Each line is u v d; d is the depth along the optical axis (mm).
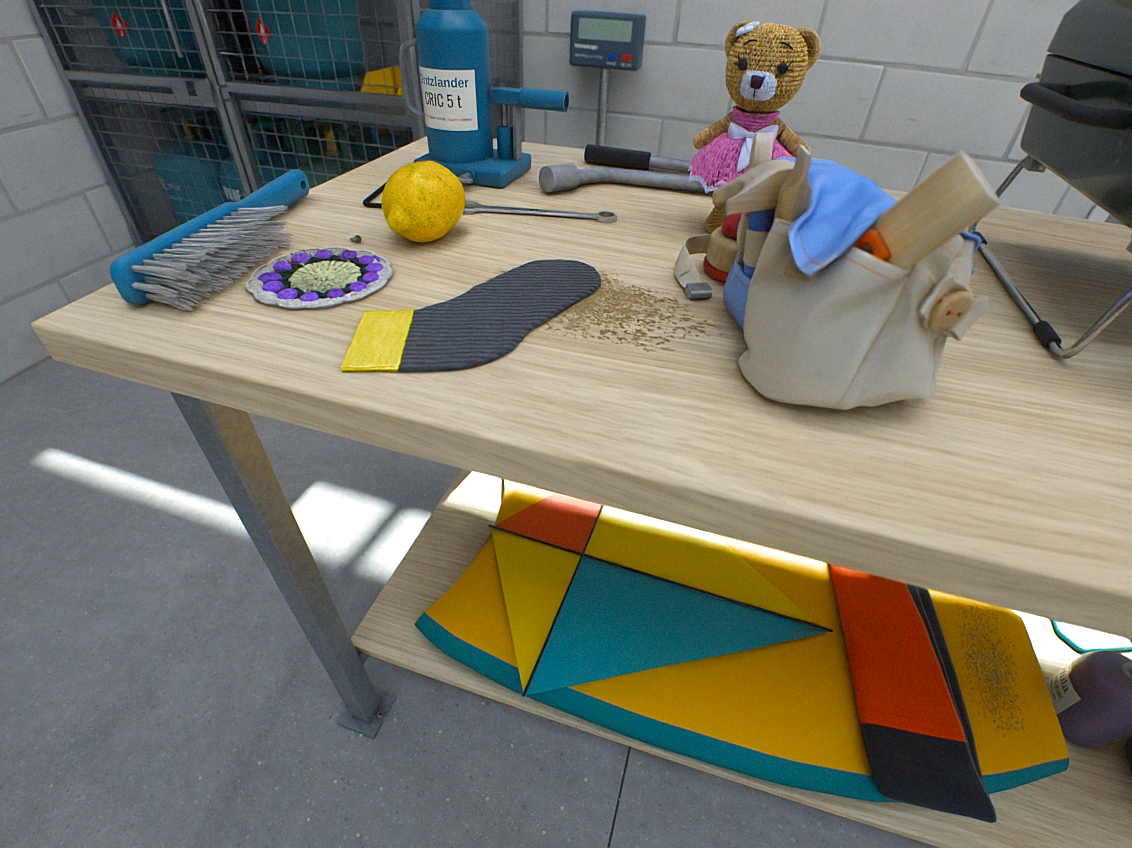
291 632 1121
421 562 1032
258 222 489
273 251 506
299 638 1112
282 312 432
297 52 1489
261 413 386
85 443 1520
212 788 901
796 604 931
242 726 978
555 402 357
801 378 337
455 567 1027
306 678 1051
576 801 912
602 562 982
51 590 1166
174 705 999
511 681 832
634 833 880
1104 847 711
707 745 766
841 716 790
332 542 1299
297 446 1545
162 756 933
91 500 1363
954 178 264
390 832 867
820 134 1814
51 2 1557
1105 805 750
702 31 1736
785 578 971
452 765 947
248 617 1142
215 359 380
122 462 1469
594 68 1897
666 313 454
